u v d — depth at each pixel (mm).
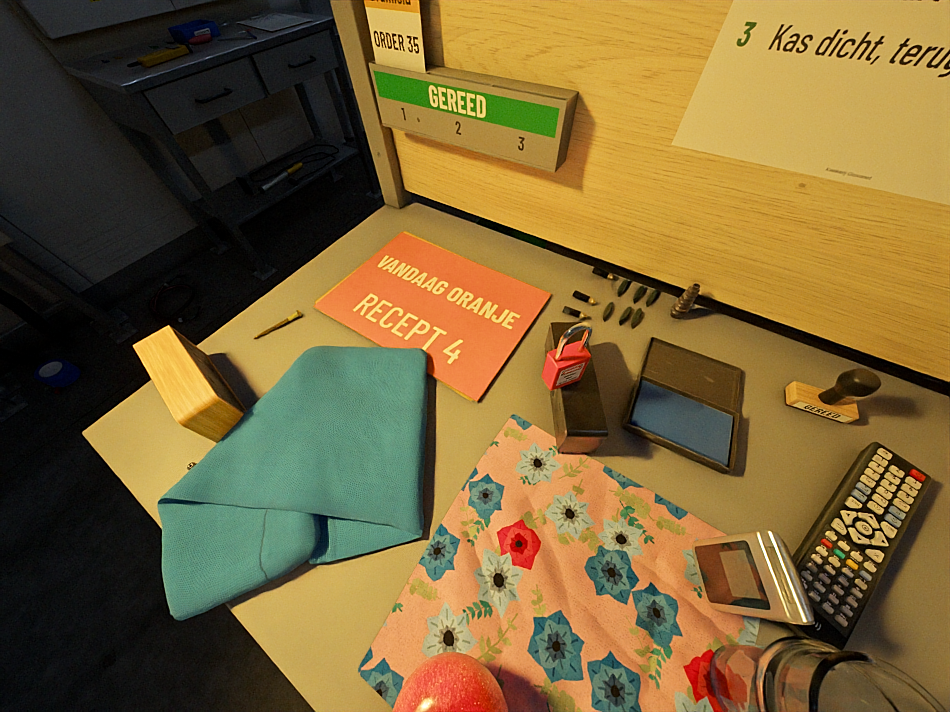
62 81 1354
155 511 347
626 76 333
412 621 288
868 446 346
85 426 1383
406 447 354
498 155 435
